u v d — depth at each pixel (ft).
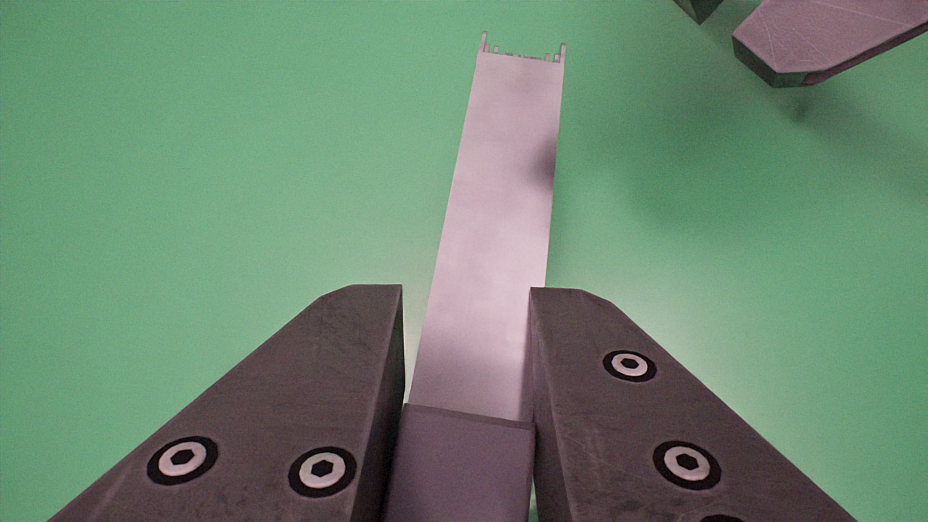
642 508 0.230
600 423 0.273
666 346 0.781
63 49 0.991
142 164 0.926
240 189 0.898
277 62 0.942
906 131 0.812
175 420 0.271
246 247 0.875
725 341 0.775
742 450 0.260
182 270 0.878
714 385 0.764
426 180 0.870
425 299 0.829
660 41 0.881
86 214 0.916
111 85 0.965
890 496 0.714
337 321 0.348
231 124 0.925
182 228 0.893
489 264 0.399
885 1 0.302
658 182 0.833
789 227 0.799
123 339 0.863
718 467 0.250
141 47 0.976
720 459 0.255
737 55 0.390
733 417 0.280
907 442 0.726
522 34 0.908
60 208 0.923
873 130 0.817
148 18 0.987
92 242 0.904
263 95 0.931
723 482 0.244
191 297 0.867
